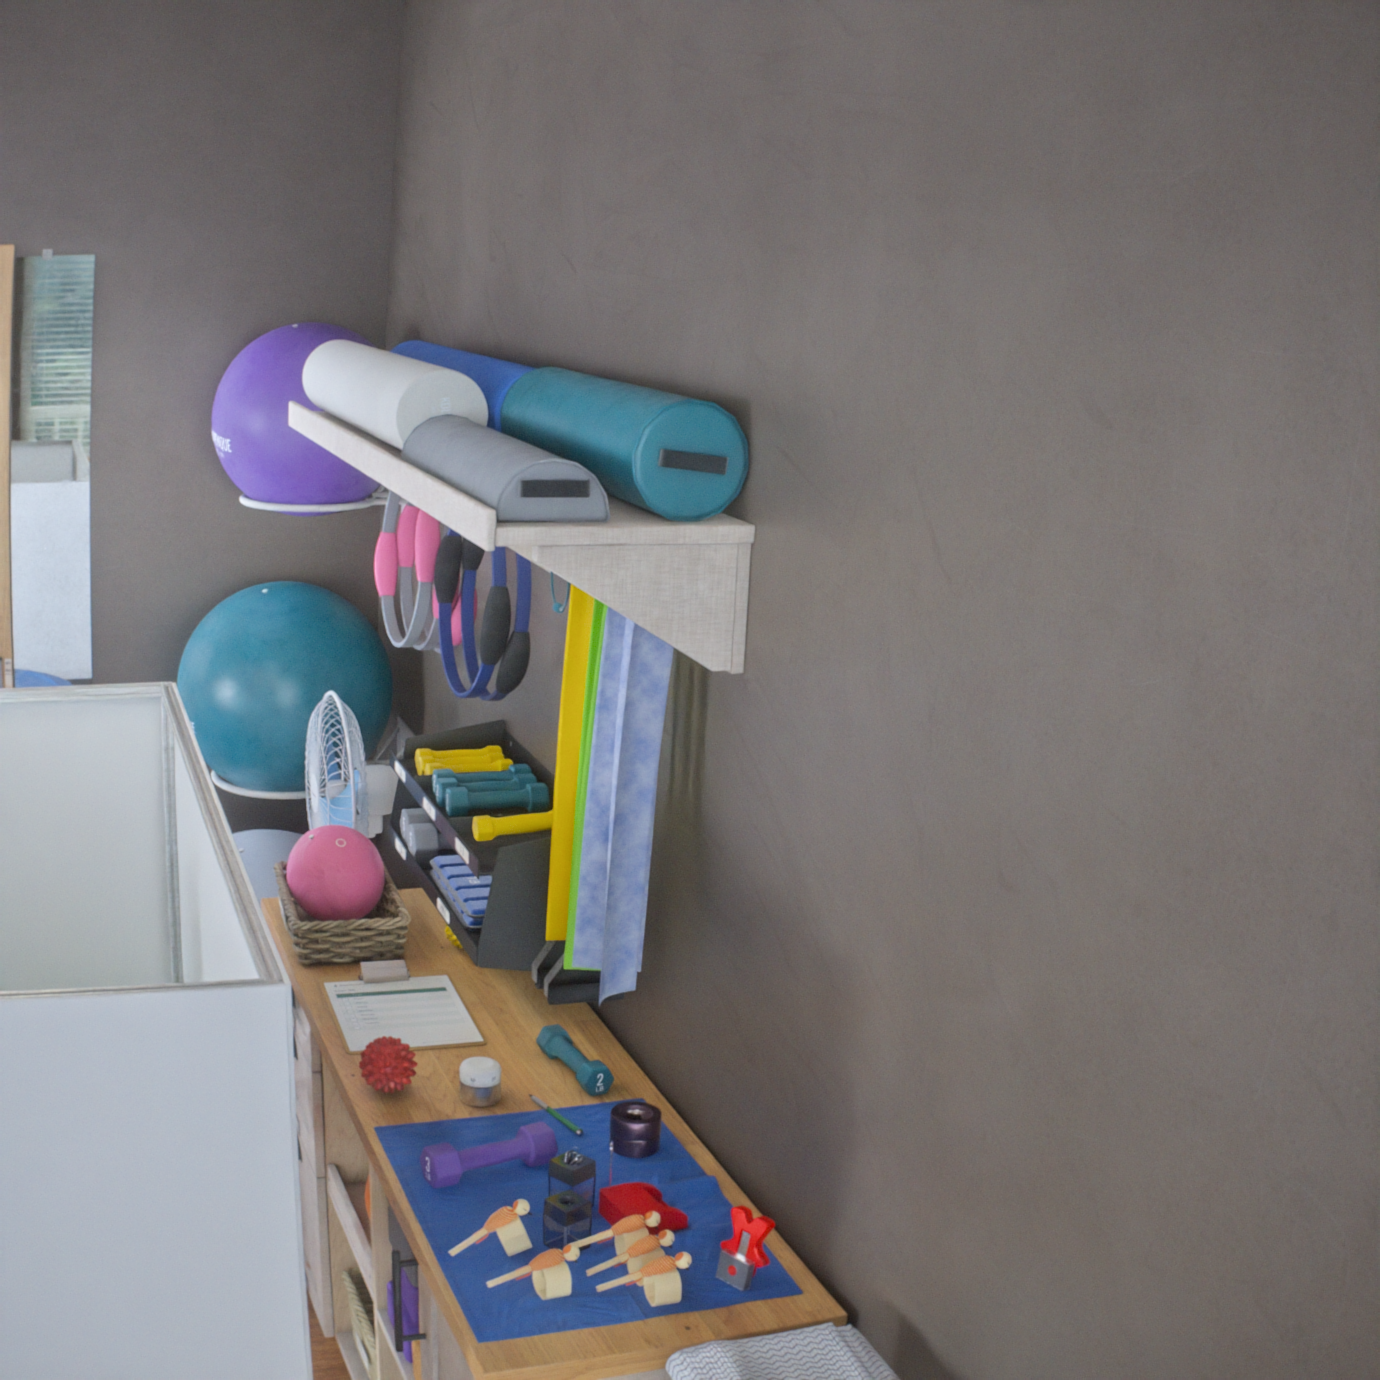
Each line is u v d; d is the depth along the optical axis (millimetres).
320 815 3607
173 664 4393
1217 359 1424
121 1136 1786
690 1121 2631
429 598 3414
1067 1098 1679
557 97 3042
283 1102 1842
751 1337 2063
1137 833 1566
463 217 3658
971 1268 1856
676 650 2607
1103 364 1581
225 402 3870
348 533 4478
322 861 3185
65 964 3069
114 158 4029
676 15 2505
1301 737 1350
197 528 4334
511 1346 2002
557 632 3138
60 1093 1751
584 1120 2592
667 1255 2111
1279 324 1344
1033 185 1666
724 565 2331
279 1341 1909
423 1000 2975
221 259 4191
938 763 1903
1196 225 1434
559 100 3032
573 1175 2296
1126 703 1576
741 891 2418
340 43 4156
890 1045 2026
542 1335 2030
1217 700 1451
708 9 2392
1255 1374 1387
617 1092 2691
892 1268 2030
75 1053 1747
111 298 4115
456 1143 2496
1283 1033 1373
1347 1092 1296
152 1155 1803
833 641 2128
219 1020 1795
